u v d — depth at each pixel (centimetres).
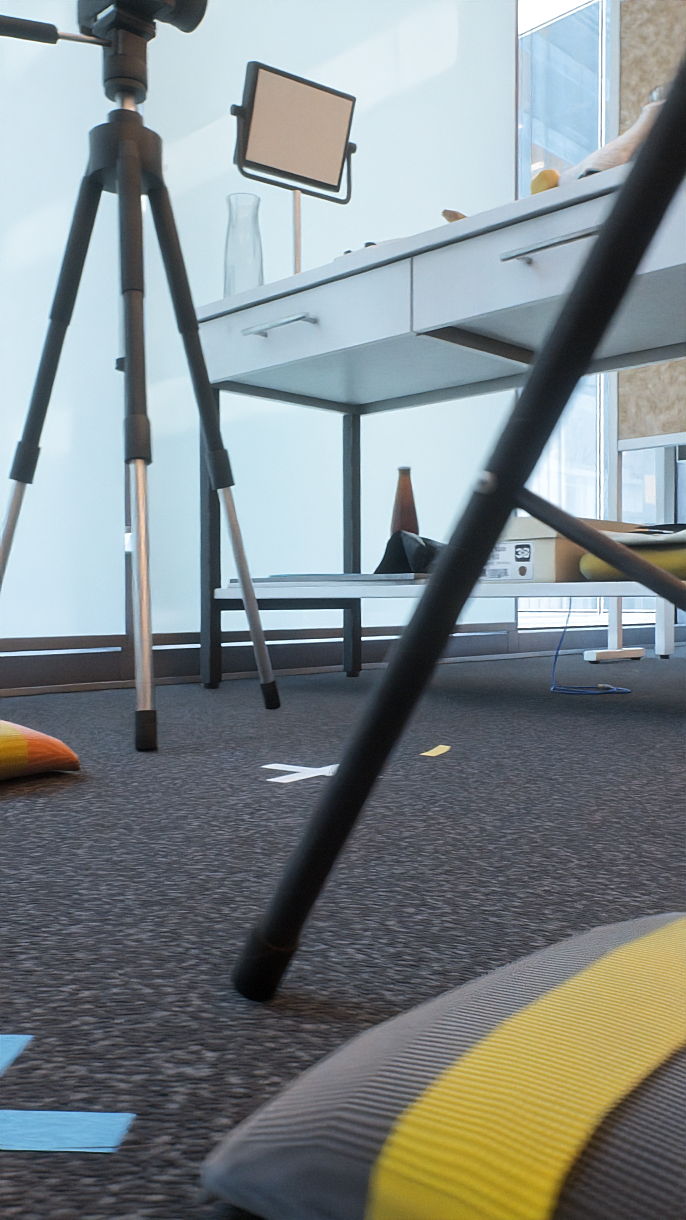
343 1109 25.8
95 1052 39.9
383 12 257.9
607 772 103.3
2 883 63.7
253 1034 41.4
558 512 33.9
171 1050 40.0
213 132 219.1
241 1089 36.8
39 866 67.6
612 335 171.0
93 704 172.8
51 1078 37.8
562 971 31.8
